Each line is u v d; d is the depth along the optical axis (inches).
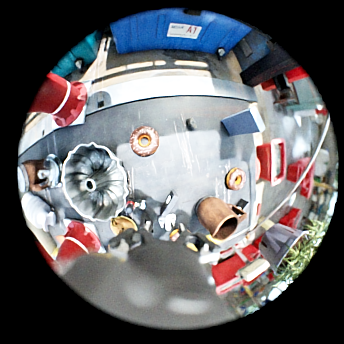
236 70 16.42
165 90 14.74
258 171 45.04
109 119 13.75
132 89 13.65
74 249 9.50
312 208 127.37
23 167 5.49
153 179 16.55
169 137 16.10
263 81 14.43
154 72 13.77
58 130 11.50
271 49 7.15
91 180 11.02
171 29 8.20
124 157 15.12
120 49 10.24
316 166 87.34
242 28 6.13
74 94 9.28
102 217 12.39
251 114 10.89
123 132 14.57
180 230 6.86
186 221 18.89
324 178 95.73
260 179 59.54
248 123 12.30
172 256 2.47
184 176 17.43
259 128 11.15
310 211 125.57
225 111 17.29
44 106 5.27
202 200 17.69
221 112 17.11
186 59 14.24
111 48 10.62
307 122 75.31
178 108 15.65
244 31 6.68
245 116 11.96
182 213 18.45
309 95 31.62
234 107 17.54
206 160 17.85
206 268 64.26
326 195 90.69
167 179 17.00
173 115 15.64
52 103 6.25
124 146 14.93
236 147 18.77
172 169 16.92
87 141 13.42
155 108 14.97
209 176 18.41
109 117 13.69
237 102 17.53
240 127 14.19
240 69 16.55
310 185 71.00
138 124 14.86
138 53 12.28
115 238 4.31
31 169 7.04
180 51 13.66
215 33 8.83
